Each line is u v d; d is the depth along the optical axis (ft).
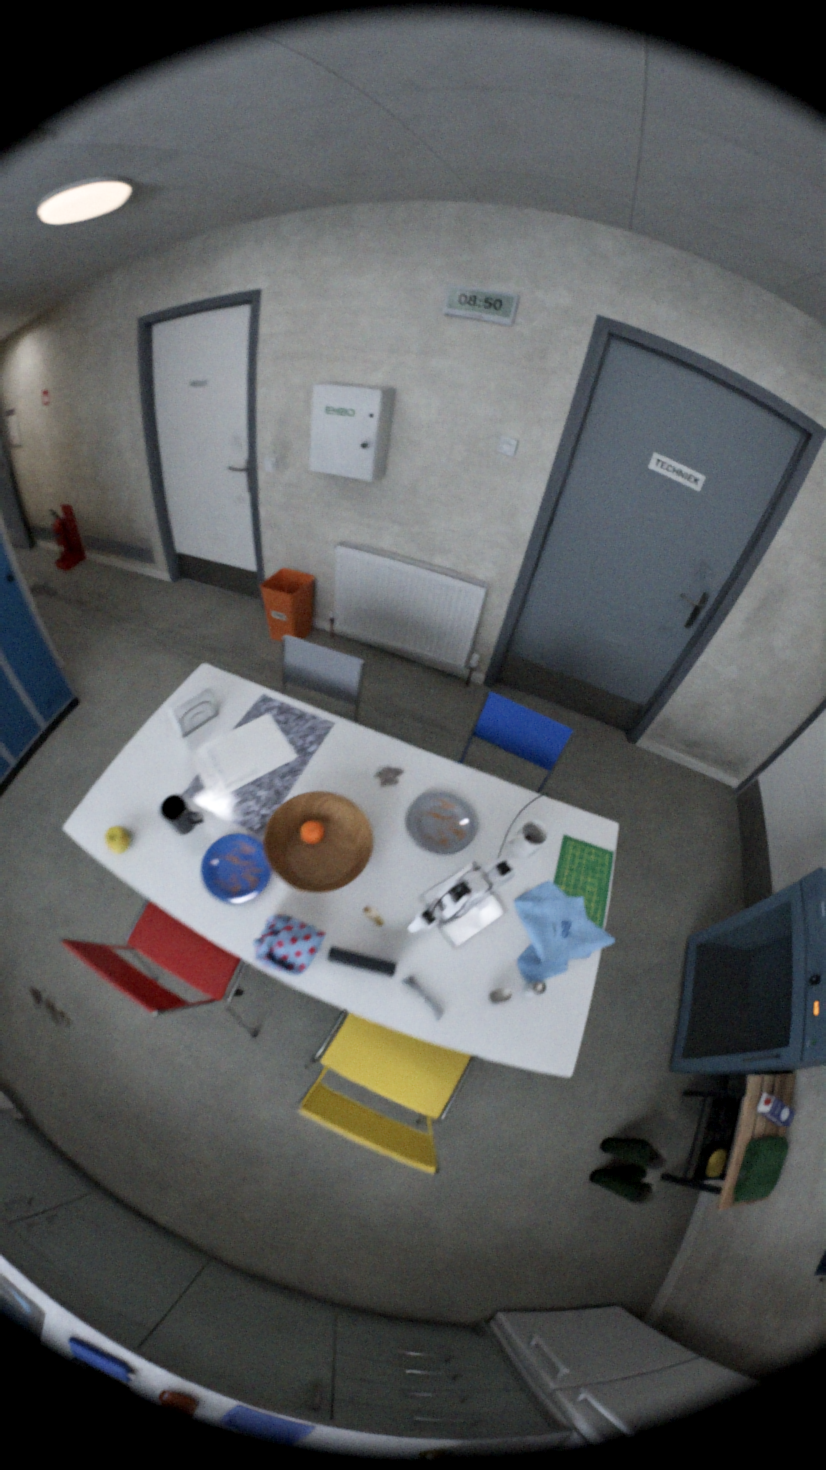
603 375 4.170
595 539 6.056
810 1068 2.922
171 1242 1.666
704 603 6.032
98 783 3.457
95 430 6.441
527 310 3.646
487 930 3.360
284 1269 1.925
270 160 1.143
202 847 3.350
